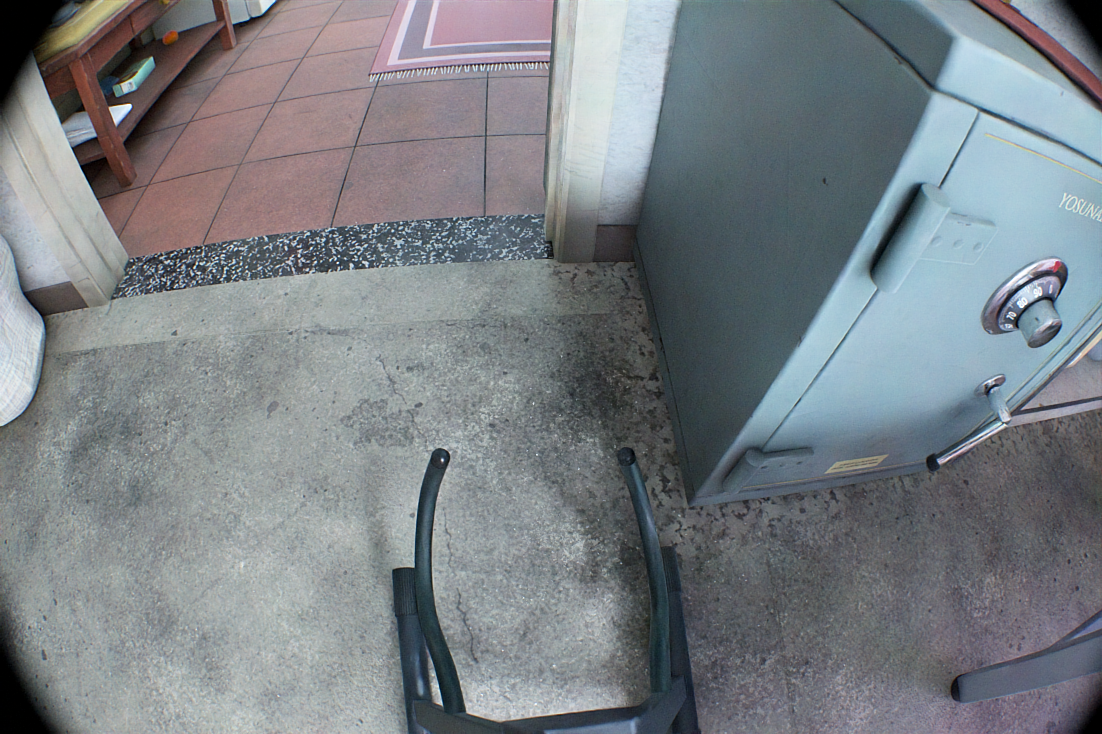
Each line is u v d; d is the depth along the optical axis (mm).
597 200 855
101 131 914
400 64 1367
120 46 885
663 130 713
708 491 666
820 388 475
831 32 298
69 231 712
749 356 507
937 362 460
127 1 846
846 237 332
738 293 523
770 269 451
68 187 677
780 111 394
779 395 475
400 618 610
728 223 532
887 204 287
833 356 432
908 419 567
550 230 977
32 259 720
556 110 768
